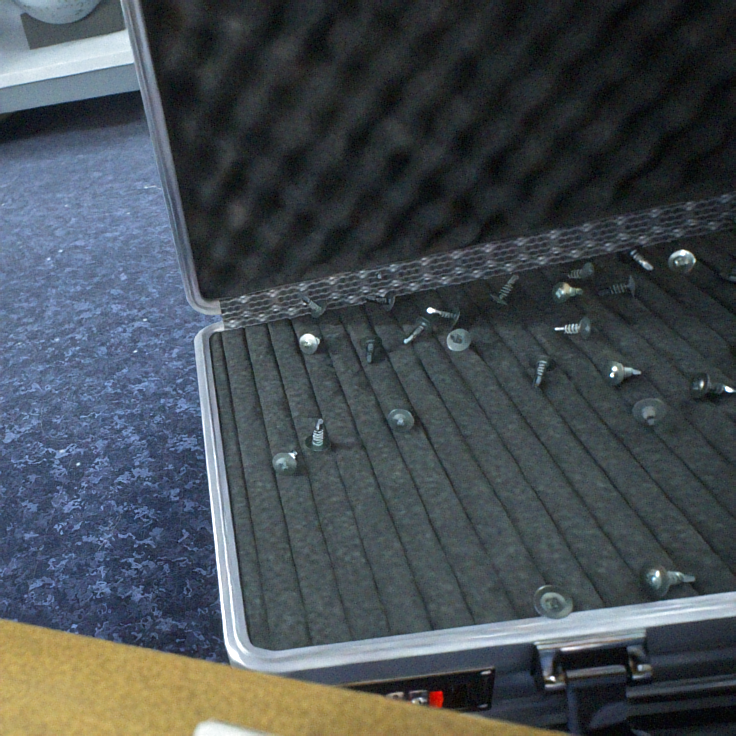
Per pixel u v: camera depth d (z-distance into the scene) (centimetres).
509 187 50.5
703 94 46.4
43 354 76.3
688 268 47.2
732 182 50.7
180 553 49.5
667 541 32.5
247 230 53.4
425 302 52.3
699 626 29.4
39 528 55.0
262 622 34.4
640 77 45.6
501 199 50.9
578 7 43.2
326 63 44.9
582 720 30.5
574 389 41.6
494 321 48.5
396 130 47.4
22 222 110.5
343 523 37.9
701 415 37.7
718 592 30.0
